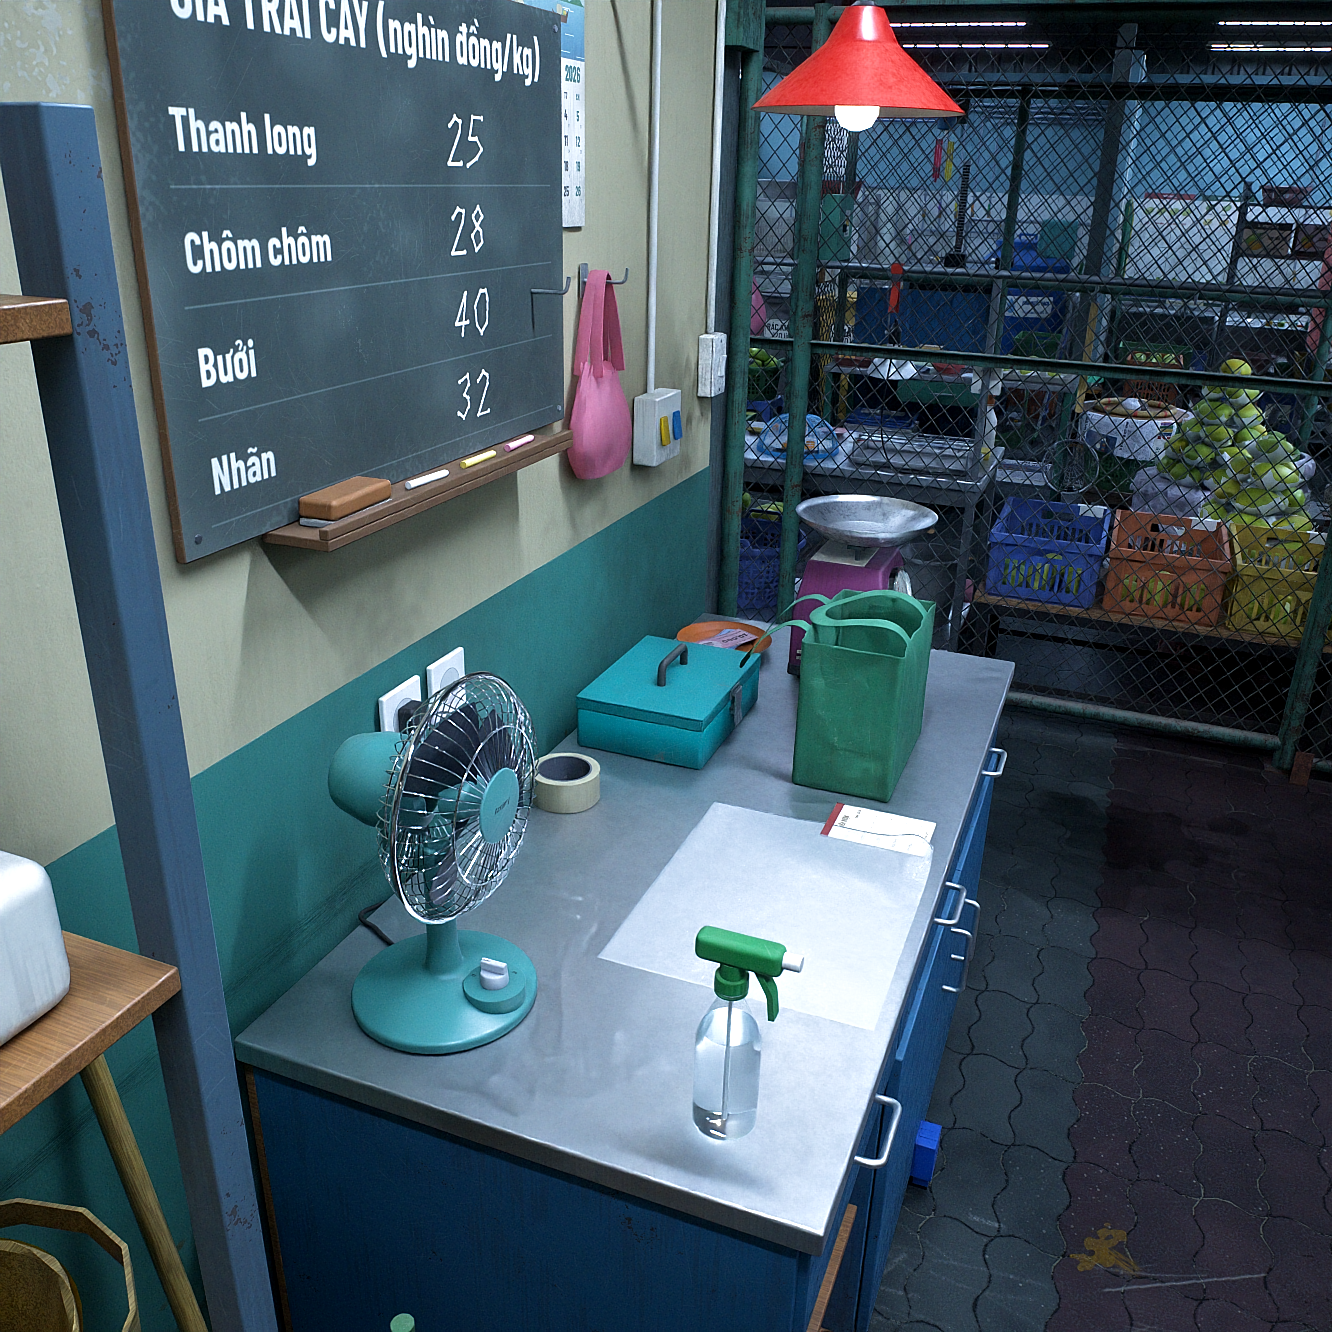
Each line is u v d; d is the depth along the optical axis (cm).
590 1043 127.8
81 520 56.2
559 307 171.6
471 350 151.1
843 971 140.6
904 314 672.4
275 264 114.7
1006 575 382.8
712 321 233.6
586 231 180.2
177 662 114.2
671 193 208.4
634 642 227.1
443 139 137.5
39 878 58.9
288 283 116.9
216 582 117.4
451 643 162.4
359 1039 127.3
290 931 138.3
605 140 181.0
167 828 63.0
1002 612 391.0
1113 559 373.0
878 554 218.8
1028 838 325.4
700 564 256.3
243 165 108.5
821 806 177.3
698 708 187.2
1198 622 369.7
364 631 142.8
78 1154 111.9
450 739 113.8
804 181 357.6
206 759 120.3
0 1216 85.4
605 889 155.4
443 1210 125.3
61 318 51.5
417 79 130.9
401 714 149.1
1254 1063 243.3
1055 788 352.7
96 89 94.6
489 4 141.6
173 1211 126.4
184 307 104.7
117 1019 61.7
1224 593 393.8
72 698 102.9
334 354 125.5
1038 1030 251.6
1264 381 334.7
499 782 120.7
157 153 99.0
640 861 161.9
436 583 156.5
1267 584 354.3
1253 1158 219.1
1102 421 587.1
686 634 236.9
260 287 113.3
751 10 216.5
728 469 256.9
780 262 374.3
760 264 376.6
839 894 155.7
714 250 228.3
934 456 411.6
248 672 124.2
